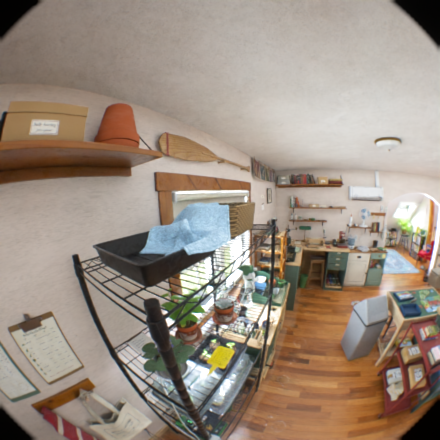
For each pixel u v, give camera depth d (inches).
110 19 6.14
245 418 34.26
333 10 4.42
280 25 9.56
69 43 6.49
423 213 103.90
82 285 17.11
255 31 11.27
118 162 22.54
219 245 16.80
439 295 26.44
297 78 20.25
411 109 14.31
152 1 5.57
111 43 9.95
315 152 71.14
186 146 39.24
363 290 99.53
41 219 15.12
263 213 108.20
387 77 10.74
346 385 35.27
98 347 20.55
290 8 6.46
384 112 21.40
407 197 117.11
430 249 83.41
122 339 25.34
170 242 23.12
